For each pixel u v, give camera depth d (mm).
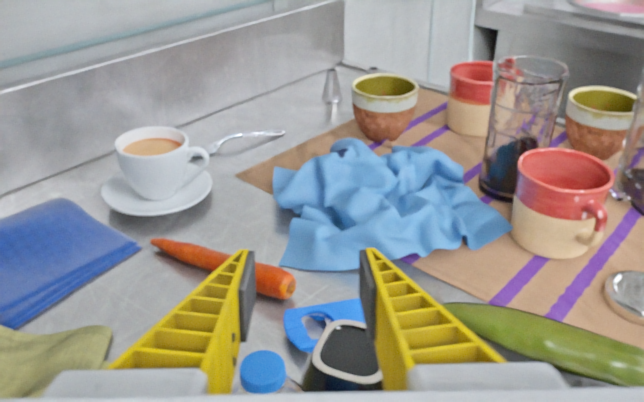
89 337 468
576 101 761
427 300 145
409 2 1212
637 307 496
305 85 981
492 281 543
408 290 157
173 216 640
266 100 925
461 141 796
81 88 707
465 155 760
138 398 84
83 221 609
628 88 1285
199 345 126
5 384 438
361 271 182
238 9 876
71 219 604
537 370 102
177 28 807
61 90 689
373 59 1185
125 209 620
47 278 539
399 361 120
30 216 591
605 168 564
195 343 126
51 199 671
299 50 977
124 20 743
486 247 589
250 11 895
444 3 1319
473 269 559
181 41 794
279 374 225
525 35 1392
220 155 764
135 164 609
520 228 579
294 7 952
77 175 719
